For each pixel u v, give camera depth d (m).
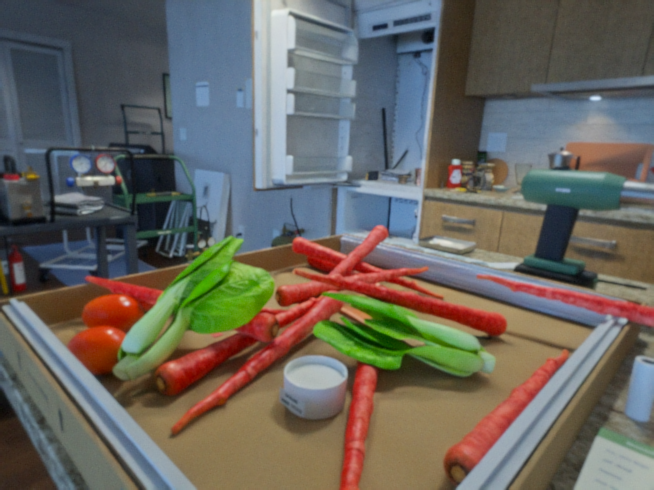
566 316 0.643
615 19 2.025
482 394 0.437
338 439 0.362
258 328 0.461
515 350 0.534
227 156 3.707
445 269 0.764
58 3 4.837
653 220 1.748
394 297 0.512
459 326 0.597
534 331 0.592
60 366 0.383
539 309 0.667
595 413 0.422
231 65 3.476
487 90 2.464
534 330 0.595
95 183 1.750
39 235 4.803
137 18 5.263
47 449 0.353
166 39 5.742
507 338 0.566
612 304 0.522
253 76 2.271
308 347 0.519
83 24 5.042
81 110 5.185
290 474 0.323
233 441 0.356
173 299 0.451
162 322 0.431
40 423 0.377
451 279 0.758
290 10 2.149
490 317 0.550
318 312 0.546
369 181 2.814
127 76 5.480
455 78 2.450
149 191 4.385
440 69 2.319
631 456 0.359
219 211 3.718
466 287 0.738
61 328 0.547
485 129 2.794
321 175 2.640
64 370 0.377
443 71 2.345
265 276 0.503
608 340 0.478
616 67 2.046
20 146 4.854
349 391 0.432
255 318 0.469
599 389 0.427
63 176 5.219
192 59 3.853
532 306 0.666
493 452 0.296
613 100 2.312
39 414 0.389
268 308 0.594
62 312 0.559
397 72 3.080
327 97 2.550
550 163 2.311
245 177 3.573
